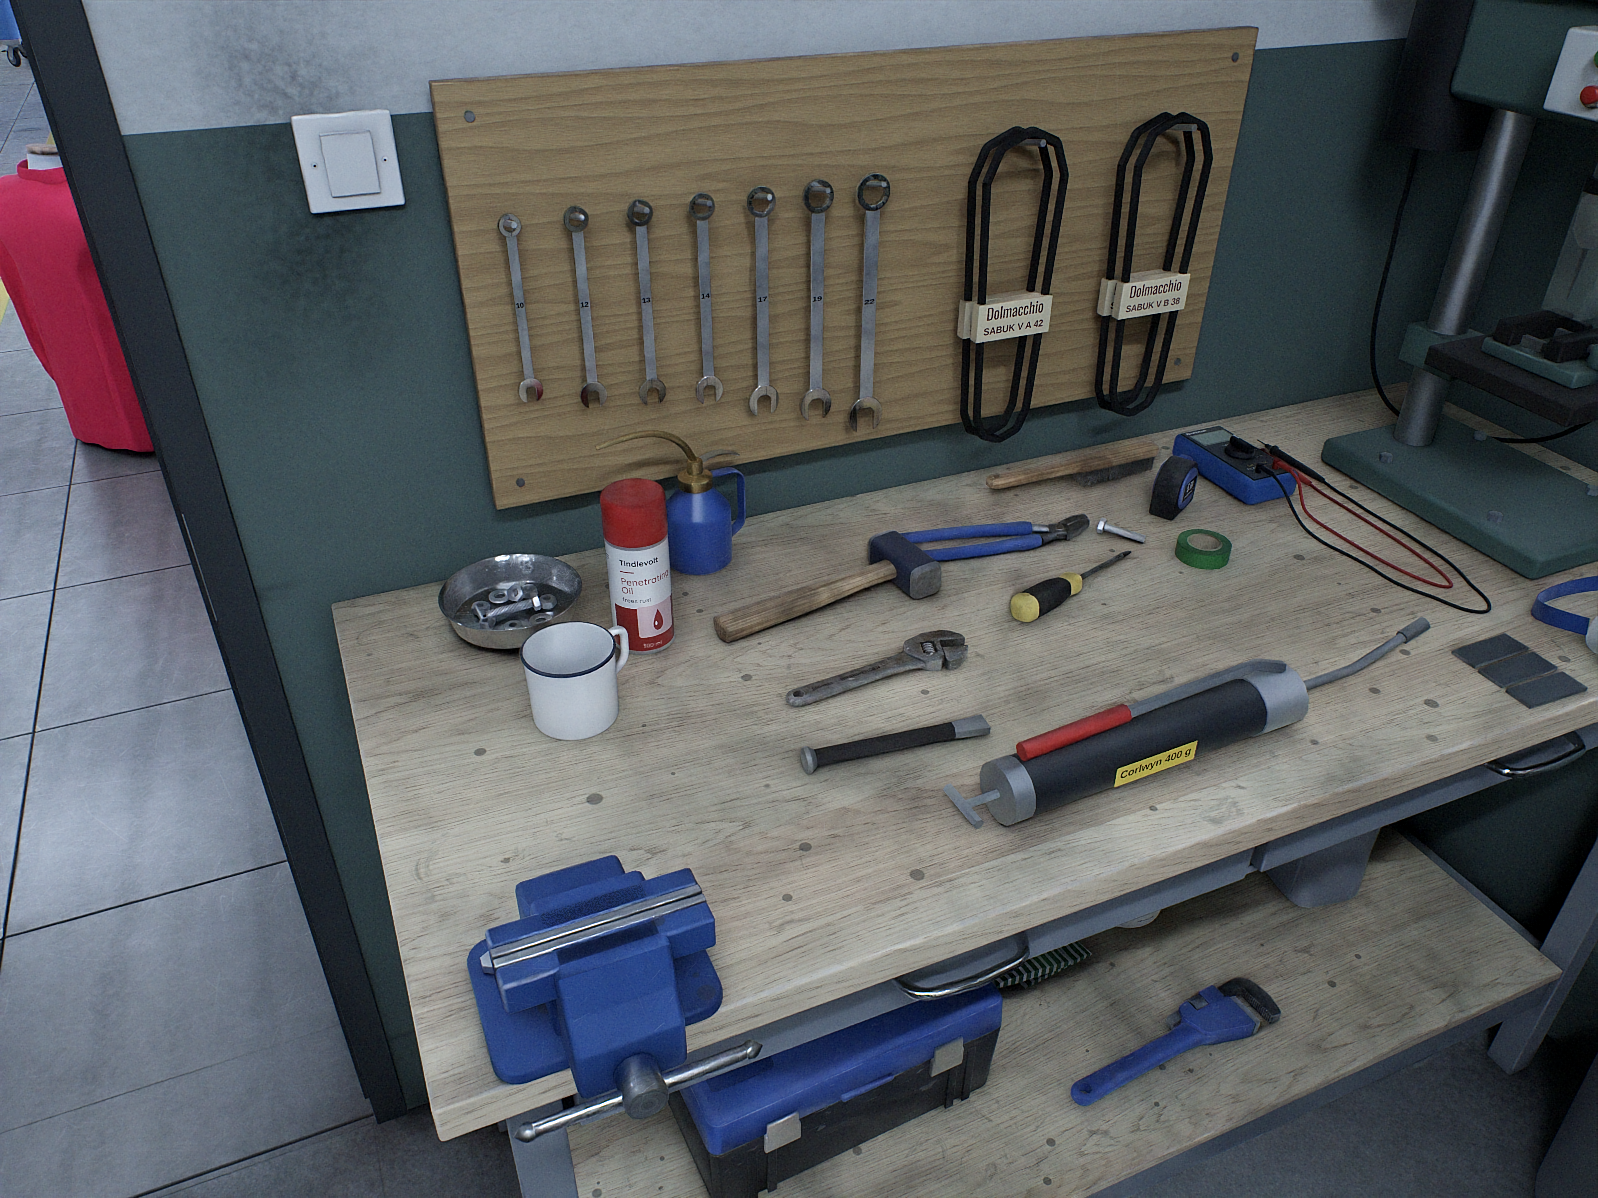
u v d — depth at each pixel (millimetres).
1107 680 1225
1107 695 1204
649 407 1335
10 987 1985
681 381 1335
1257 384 1752
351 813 1489
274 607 1309
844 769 1108
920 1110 1523
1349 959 1750
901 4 1251
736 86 1193
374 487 1286
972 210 1340
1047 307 1410
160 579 3027
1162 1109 1546
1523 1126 1800
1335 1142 1776
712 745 1135
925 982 1077
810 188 1256
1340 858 1772
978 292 1368
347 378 1215
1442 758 1138
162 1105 1809
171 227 1083
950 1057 1469
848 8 1231
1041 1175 1470
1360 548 1443
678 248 1254
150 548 3152
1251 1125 1579
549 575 1339
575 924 791
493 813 1056
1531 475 1536
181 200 1076
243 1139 1764
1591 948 1730
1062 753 1044
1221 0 1403
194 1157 1740
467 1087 830
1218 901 1841
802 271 1326
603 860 913
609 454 1345
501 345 1230
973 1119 1532
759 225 1255
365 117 1094
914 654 1236
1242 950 1763
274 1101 1816
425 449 1287
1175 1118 1535
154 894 2157
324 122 1082
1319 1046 1627
